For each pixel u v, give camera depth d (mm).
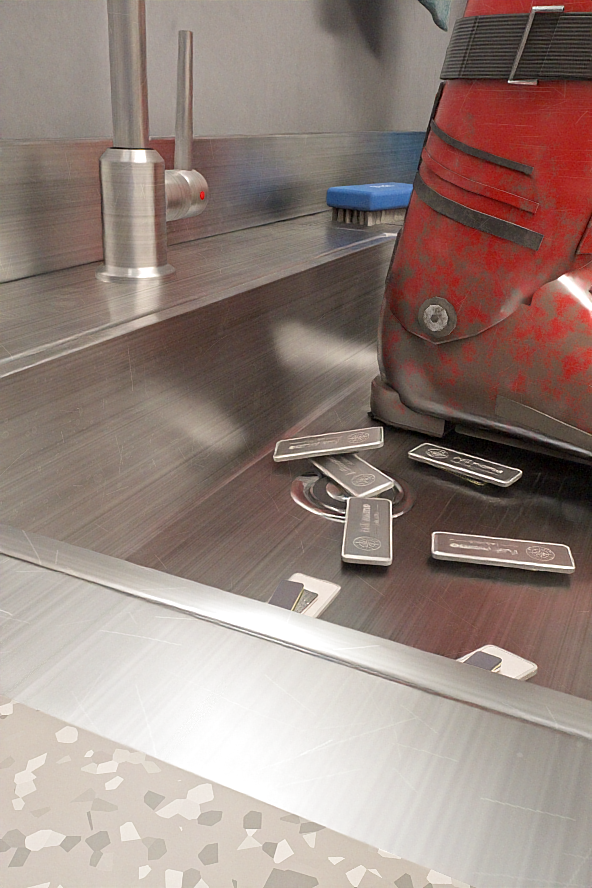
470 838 137
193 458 515
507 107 509
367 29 1042
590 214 525
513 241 535
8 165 508
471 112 526
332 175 950
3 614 191
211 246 690
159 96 685
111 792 92
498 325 564
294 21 868
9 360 377
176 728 158
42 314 454
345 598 425
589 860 134
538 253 536
